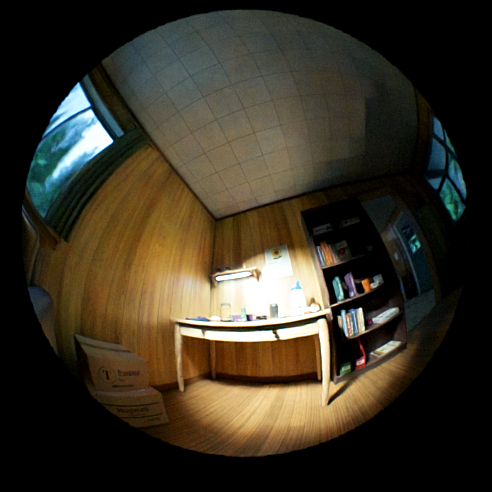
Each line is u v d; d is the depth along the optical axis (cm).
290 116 108.9
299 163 157.8
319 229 136.4
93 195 49.5
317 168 162.1
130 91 53.8
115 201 74.3
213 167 160.0
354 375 42.8
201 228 190.3
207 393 58.7
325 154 143.5
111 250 66.0
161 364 62.9
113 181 72.1
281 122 115.7
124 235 79.5
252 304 142.3
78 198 38.5
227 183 181.6
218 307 153.5
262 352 107.5
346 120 99.0
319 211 149.1
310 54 38.3
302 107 98.2
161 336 79.3
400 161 116.9
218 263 189.5
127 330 55.3
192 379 76.8
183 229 152.6
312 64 50.0
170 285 111.9
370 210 228.1
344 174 165.2
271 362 97.8
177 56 38.3
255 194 199.5
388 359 32.4
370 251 95.6
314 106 94.6
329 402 25.4
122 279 68.8
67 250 31.6
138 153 98.0
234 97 92.4
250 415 30.4
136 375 25.0
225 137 129.6
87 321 30.1
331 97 80.0
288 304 128.5
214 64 57.6
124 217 81.7
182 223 153.3
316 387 52.0
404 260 196.7
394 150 106.2
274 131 125.0
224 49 42.1
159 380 50.2
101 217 61.3
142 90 60.3
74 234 38.4
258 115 109.9
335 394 31.6
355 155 136.3
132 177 91.9
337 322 84.5
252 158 153.3
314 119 107.8
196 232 176.4
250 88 84.4
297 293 103.6
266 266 161.9
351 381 38.0
